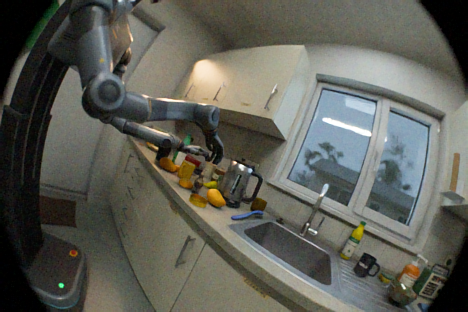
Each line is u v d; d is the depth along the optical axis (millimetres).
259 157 1092
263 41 1418
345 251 566
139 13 899
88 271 535
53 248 342
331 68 936
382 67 691
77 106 906
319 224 699
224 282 392
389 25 474
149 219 697
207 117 490
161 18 1021
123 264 800
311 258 620
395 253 448
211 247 454
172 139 697
